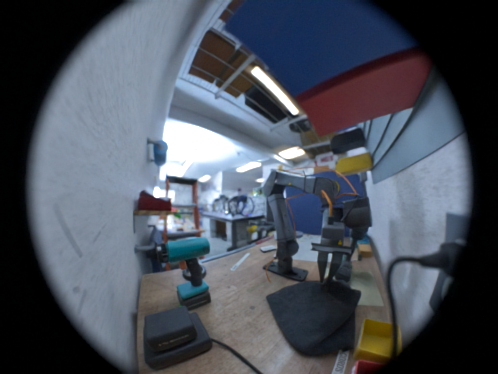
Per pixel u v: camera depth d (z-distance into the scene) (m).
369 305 0.113
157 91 0.330
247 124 2.011
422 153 0.063
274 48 0.053
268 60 0.065
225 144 2.959
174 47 0.217
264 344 0.105
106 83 0.055
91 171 0.083
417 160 0.079
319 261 0.201
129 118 0.180
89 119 0.054
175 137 2.397
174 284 0.275
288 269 0.363
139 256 0.344
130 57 0.067
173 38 0.158
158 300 0.184
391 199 0.214
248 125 2.044
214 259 0.557
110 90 0.070
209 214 3.581
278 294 0.242
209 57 0.369
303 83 0.085
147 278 0.260
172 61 0.303
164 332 0.070
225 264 0.469
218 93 0.607
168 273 0.330
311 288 0.196
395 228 0.178
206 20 0.334
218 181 6.698
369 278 0.200
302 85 0.088
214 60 0.392
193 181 1.235
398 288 0.087
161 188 6.853
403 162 0.127
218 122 1.883
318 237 0.741
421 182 0.077
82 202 0.064
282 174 0.409
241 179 7.482
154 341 0.050
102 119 0.081
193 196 1.254
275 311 0.186
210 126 1.758
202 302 0.209
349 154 1.253
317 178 0.284
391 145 0.161
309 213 0.917
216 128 1.842
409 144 0.093
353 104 0.096
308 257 0.473
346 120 0.130
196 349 0.075
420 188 0.081
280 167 4.470
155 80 0.243
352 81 0.066
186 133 2.256
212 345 0.098
